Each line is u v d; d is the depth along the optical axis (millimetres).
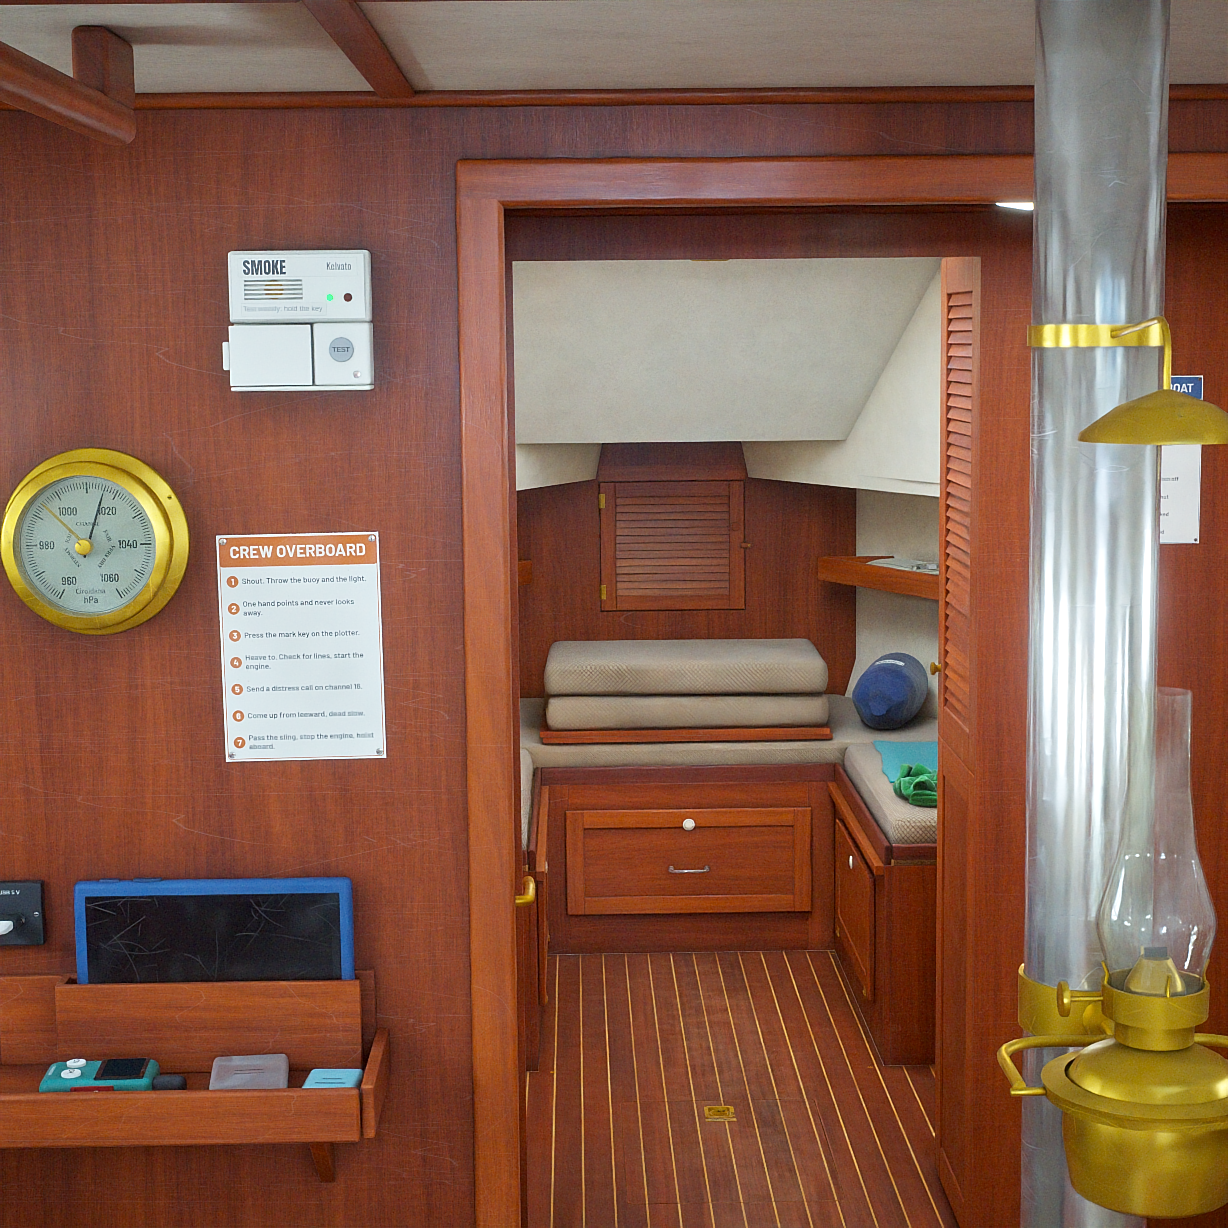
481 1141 2104
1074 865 1310
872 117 2006
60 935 2084
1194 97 2000
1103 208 1260
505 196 1996
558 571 7027
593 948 6276
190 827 2074
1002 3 1491
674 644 6543
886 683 6314
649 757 6237
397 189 2005
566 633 7051
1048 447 1294
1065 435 1284
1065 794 1308
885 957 5266
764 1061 5339
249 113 1994
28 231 2003
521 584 6777
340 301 1982
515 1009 2093
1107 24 1248
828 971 6082
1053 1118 1336
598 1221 4388
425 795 2074
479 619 2043
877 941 5381
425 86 1953
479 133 2001
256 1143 1930
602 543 7018
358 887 2084
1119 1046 1193
